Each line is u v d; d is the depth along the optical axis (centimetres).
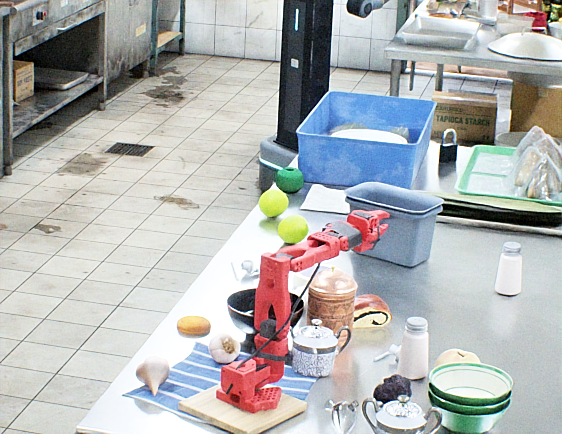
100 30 738.3
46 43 754.4
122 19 767.1
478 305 291.5
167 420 235.9
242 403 237.2
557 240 333.0
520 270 296.5
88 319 482.5
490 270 311.6
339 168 364.2
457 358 248.2
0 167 627.2
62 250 545.8
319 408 242.9
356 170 363.4
